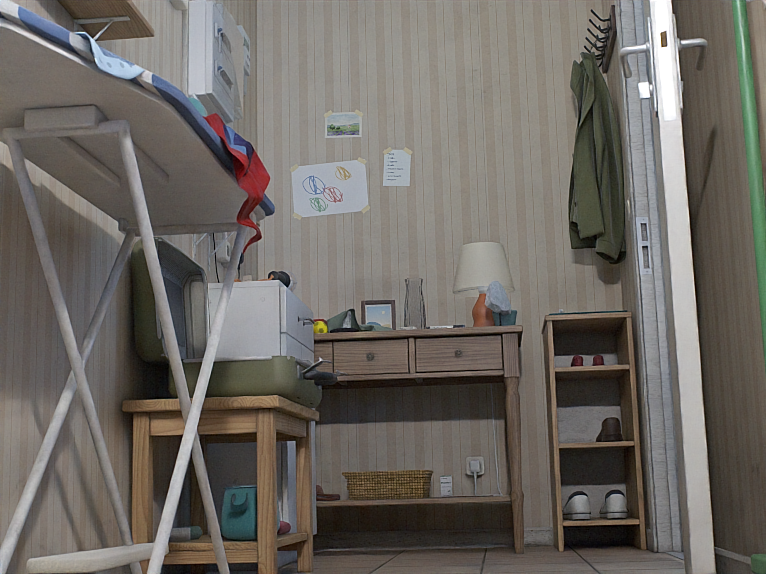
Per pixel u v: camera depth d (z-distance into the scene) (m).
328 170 4.402
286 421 2.852
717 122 2.319
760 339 2.029
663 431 3.545
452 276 4.273
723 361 2.369
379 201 4.358
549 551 3.731
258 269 4.362
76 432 2.401
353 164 4.395
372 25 4.492
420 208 4.335
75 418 2.399
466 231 4.298
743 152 2.096
